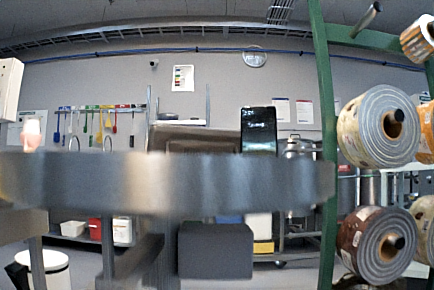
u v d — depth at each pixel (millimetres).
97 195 275
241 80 3299
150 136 518
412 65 3338
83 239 2465
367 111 703
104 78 3317
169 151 523
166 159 287
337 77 3305
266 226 2334
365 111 703
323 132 889
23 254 977
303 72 3312
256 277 2045
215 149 547
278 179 332
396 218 672
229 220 2343
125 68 3330
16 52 3225
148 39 3377
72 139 3223
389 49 910
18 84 899
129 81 3307
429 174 2241
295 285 1810
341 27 919
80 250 2554
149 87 2753
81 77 3323
